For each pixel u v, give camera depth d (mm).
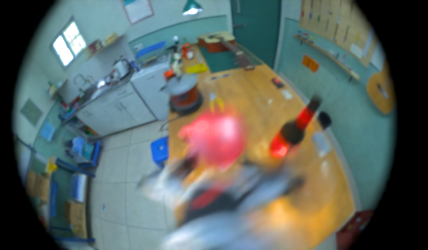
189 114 584
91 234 681
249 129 478
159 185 110
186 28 1146
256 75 694
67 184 949
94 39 847
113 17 752
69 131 1333
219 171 400
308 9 635
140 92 1192
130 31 983
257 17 1115
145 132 1686
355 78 448
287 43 1376
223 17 1084
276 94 570
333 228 135
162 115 1622
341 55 567
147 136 1633
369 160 360
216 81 711
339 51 570
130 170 1337
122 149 1566
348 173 659
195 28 1166
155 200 1077
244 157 170
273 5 935
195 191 78
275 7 956
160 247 726
